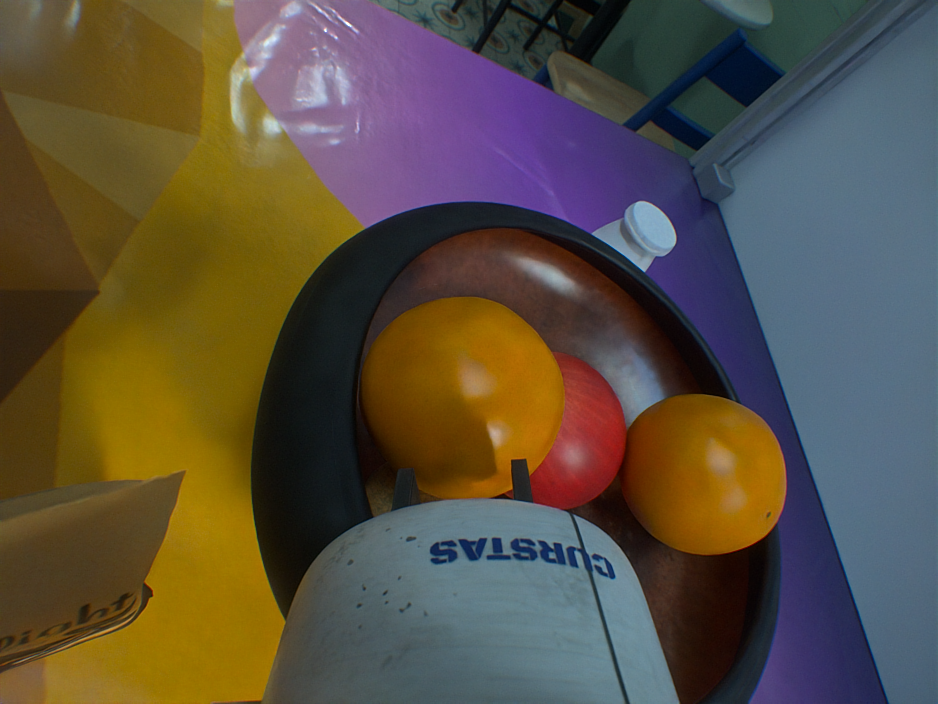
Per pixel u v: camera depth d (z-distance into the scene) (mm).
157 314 255
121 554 84
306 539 148
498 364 154
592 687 77
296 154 339
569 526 106
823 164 512
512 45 2128
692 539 215
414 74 435
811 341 494
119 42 309
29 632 84
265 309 284
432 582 91
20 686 180
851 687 384
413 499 135
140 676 197
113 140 281
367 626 87
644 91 1848
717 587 262
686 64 1691
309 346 172
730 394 268
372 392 162
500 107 476
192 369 252
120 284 252
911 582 397
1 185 244
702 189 602
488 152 439
